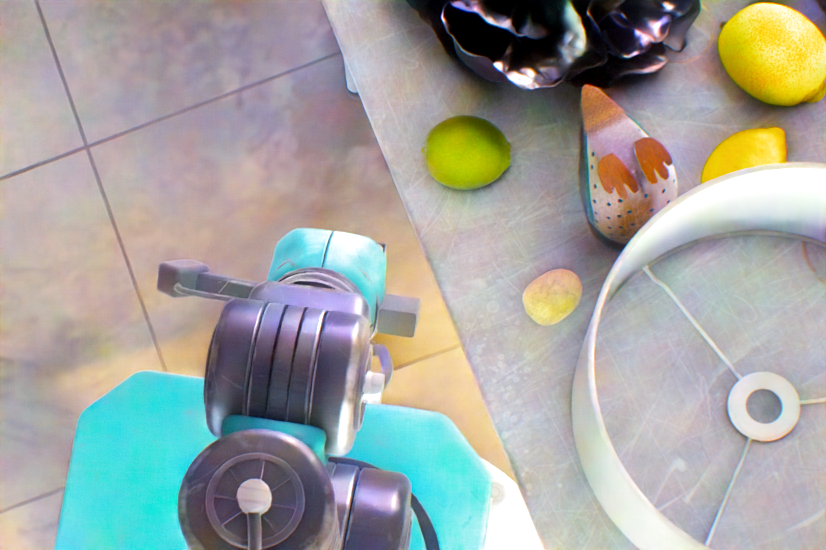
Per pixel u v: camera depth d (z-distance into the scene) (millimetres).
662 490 1578
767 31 1573
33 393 2401
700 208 1498
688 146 1634
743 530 1564
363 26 1690
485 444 2320
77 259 2430
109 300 2414
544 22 1603
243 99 2446
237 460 917
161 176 2438
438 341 2352
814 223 1560
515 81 1566
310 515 907
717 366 1593
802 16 1587
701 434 1584
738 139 1579
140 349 2396
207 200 2425
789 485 1567
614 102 1510
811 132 1623
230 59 2459
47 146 2465
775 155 1571
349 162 2412
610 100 1510
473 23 1609
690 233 1581
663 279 1613
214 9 2475
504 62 1581
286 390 942
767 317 1597
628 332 1608
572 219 1633
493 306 1626
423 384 2344
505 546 2246
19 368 2410
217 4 2476
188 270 1093
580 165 1524
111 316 2409
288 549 902
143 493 1442
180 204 2428
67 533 1443
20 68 2491
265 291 1026
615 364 1604
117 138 2456
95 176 2449
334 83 2435
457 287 1633
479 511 1409
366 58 1684
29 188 2457
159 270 1100
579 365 1512
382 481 1220
